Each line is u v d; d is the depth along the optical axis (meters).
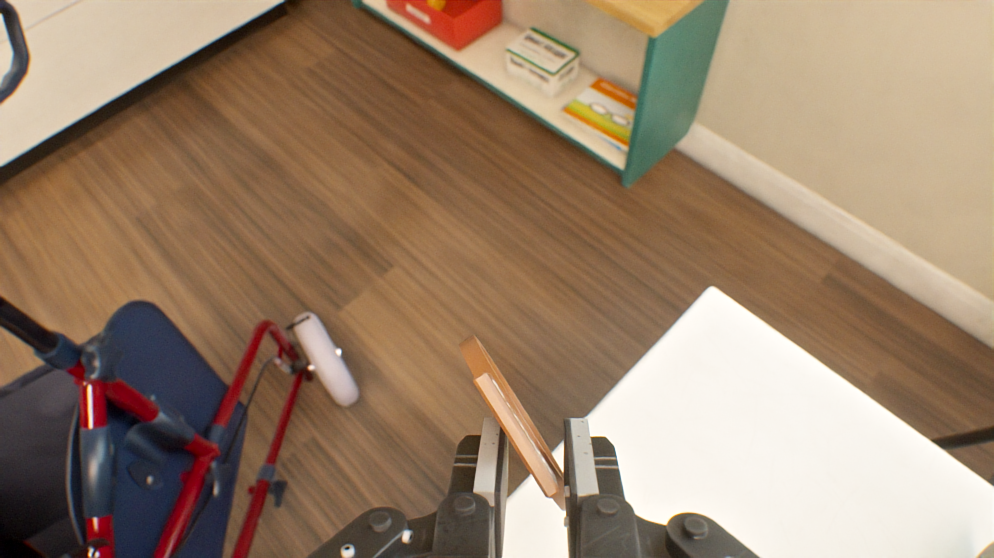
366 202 1.478
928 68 0.988
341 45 1.790
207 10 1.607
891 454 0.385
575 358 1.245
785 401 0.407
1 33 1.303
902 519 0.365
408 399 1.215
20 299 1.379
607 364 1.235
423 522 0.145
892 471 0.380
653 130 1.291
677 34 1.100
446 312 1.313
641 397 0.413
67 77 1.456
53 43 1.390
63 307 1.362
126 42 1.507
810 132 1.231
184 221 1.474
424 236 1.419
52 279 1.404
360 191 1.497
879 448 0.388
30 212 1.514
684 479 0.384
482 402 1.205
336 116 1.636
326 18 1.860
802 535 0.363
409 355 1.264
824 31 1.077
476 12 1.582
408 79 1.699
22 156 1.561
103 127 1.660
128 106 1.688
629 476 0.387
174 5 1.538
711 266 1.343
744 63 1.242
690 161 1.501
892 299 1.281
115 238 1.457
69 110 1.504
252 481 1.144
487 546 0.130
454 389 1.222
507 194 1.472
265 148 1.587
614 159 1.410
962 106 0.985
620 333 1.269
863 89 1.092
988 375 1.184
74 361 0.530
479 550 0.129
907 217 1.189
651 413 0.407
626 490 0.382
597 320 1.287
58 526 0.868
